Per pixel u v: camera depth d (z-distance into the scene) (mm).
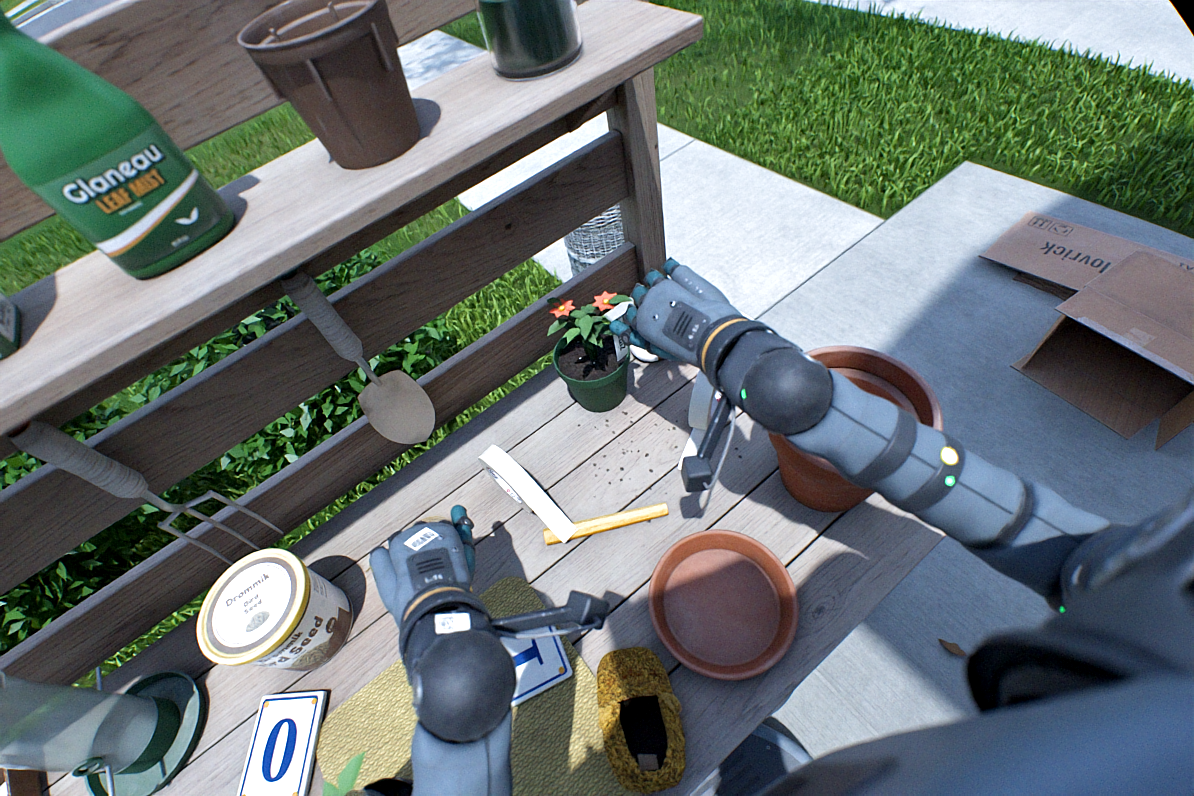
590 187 653
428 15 439
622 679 488
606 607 390
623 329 548
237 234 373
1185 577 133
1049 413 1535
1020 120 2288
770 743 1033
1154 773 82
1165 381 1520
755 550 556
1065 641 129
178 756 562
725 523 601
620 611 567
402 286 579
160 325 336
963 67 2617
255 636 510
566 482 669
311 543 687
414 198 386
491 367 741
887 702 1216
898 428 350
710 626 535
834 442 359
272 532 680
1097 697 98
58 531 514
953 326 1767
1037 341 1677
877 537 561
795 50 2949
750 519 598
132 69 355
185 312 340
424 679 300
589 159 626
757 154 2506
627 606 569
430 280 596
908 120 2403
